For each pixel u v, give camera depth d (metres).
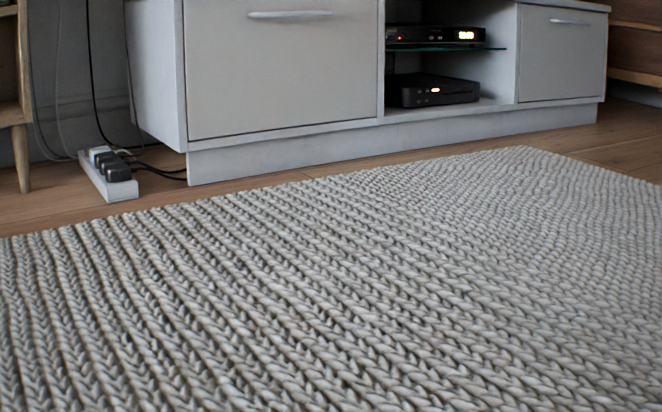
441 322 0.671
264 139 1.240
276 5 1.168
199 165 1.192
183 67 1.104
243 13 1.136
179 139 1.140
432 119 1.481
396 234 0.925
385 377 0.573
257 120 1.218
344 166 1.333
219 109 1.167
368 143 1.397
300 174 1.275
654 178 1.259
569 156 1.437
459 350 0.612
